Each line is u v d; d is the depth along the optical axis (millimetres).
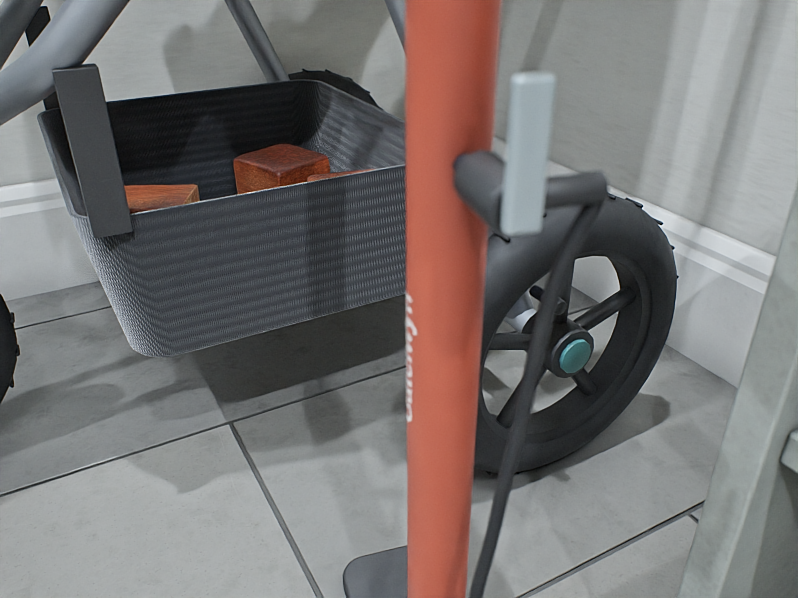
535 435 591
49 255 899
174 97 754
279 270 537
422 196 252
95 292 916
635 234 527
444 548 338
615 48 780
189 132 772
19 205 860
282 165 705
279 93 806
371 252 572
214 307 528
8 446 653
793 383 292
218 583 519
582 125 857
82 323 848
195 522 570
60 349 798
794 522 365
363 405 703
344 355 783
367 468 624
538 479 610
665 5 708
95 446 653
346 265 567
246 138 804
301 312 573
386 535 557
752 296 681
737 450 323
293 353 787
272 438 660
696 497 590
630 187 812
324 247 546
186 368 763
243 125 798
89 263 929
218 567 531
